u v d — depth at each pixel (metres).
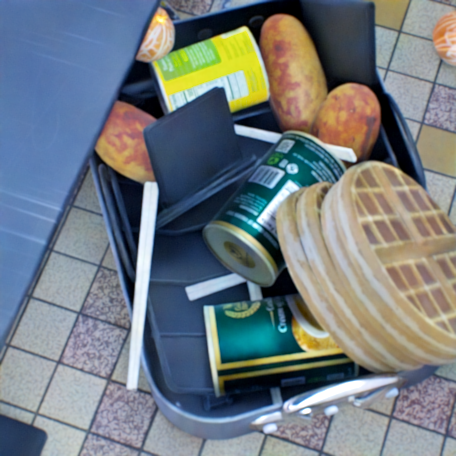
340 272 0.802
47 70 0.849
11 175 0.808
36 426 0.950
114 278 1.021
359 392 0.824
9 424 0.951
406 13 1.151
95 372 0.980
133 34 0.863
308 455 0.946
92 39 0.862
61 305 1.009
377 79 1.019
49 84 0.843
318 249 0.815
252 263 0.943
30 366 0.984
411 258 0.822
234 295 1.008
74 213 1.051
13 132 0.825
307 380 0.901
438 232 0.890
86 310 1.007
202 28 1.063
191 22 1.050
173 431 0.956
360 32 0.978
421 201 0.902
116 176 1.064
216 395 0.903
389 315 0.783
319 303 0.815
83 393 0.972
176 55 1.015
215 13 1.049
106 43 0.860
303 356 0.882
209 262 1.023
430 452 0.946
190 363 0.979
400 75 1.117
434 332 0.784
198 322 0.996
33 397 0.971
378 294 0.779
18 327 1.000
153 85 1.108
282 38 1.017
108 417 0.962
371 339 0.810
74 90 0.841
